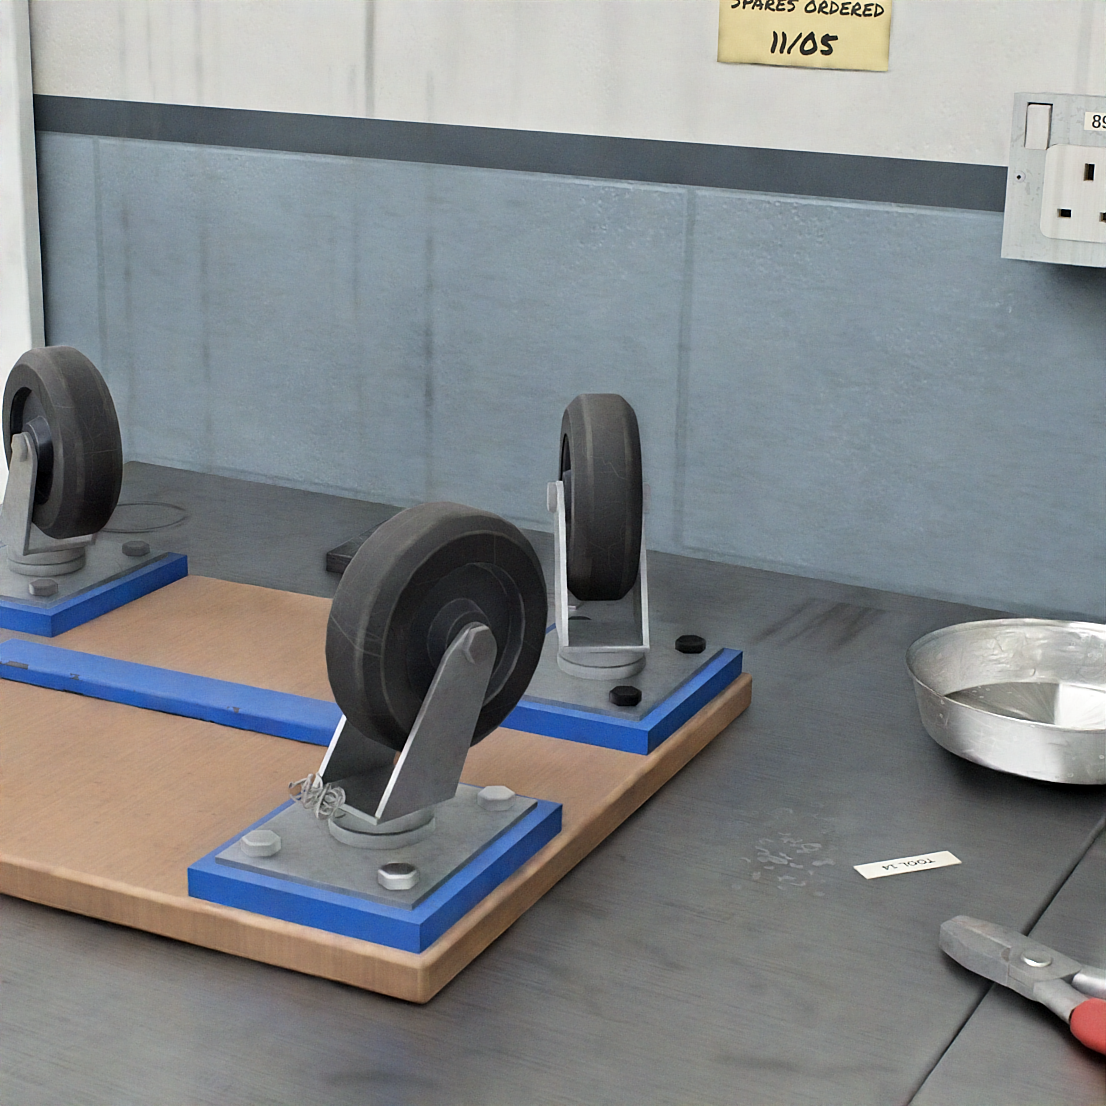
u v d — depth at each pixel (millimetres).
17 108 1427
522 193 1286
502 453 1341
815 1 1166
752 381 1244
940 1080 711
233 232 1398
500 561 810
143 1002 751
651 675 989
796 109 1189
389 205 1334
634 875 858
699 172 1227
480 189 1300
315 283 1377
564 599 983
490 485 1351
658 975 778
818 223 1199
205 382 1441
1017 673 1051
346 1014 746
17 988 758
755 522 1267
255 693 970
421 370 1354
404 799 796
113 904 803
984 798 941
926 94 1151
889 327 1195
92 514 1066
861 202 1184
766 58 1188
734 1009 755
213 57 1371
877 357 1203
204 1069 708
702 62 1209
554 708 954
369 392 1378
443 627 799
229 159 1385
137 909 799
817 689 1069
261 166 1374
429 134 1307
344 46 1321
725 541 1280
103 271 1460
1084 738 916
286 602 1129
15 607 1075
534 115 1269
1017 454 1177
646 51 1224
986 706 1018
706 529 1284
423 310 1342
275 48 1346
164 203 1420
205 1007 748
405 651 785
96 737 941
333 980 767
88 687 986
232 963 780
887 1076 713
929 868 870
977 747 944
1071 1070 719
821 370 1221
